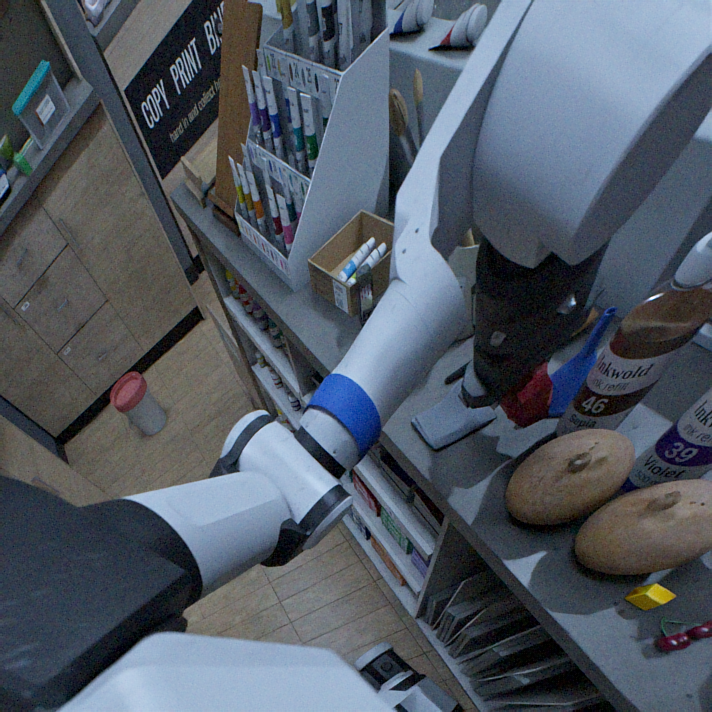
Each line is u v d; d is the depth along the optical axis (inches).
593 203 5.82
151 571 4.95
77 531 4.62
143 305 79.99
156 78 63.55
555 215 6.28
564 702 22.44
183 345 88.53
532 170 6.10
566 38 5.14
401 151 20.79
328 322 23.02
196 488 7.71
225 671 2.71
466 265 15.42
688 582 12.80
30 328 77.04
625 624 13.34
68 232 65.56
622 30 4.84
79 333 80.75
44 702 3.69
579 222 6.08
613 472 11.73
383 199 21.93
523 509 13.92
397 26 17.72
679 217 12.28
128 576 4.69
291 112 19.26
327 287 22.52
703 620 12.43
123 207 65.65
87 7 58.19
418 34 17.40
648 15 4.71
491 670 41.13
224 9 22.90
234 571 9.09
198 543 7.06
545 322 9.26
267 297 26.18
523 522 15.58
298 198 21.02
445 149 6.30
